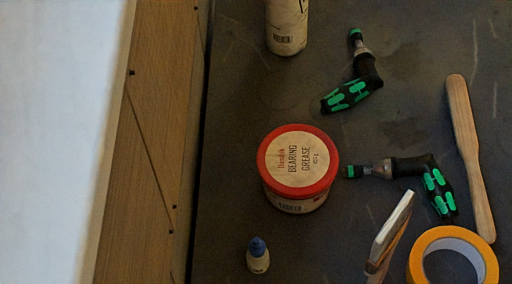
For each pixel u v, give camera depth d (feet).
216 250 3.304
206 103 3.989
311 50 3.838
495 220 3.331
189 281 3.456
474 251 3.153
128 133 2.126
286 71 3.777
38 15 1.550
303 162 3.214
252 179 3.475
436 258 3.251
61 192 1.342
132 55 2.152
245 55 3.837
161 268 2.712
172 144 2.887
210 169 3.509
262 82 3.749
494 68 3.740
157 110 2.558
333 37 3.875
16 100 1.446
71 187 1.346
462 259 3.245
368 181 3.449
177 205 3.043
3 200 1.338
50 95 1.449
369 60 3.667
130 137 2.153
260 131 3.605
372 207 3.382
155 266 2.592
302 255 3.278
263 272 3.230
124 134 2.077
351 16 3.940
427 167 3.343
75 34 1.522
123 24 1.548
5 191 1.347
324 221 3.355
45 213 1.322
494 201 3.377
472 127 3.440
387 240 2.603
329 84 3.728
